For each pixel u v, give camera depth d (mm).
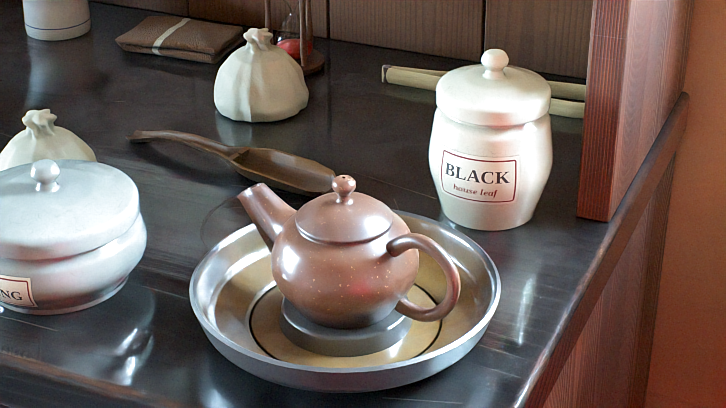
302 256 651
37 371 673
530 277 745
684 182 1029
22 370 676
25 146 805
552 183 846
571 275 747
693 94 993
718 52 971
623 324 925
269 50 933
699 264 1056
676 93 949
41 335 697
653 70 840
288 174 853
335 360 665
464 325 681
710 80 983
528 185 773
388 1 1035
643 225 923
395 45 1051
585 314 750
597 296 775
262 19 1092
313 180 844
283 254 661
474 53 1025
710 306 1069
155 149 894
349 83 992
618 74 753
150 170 867
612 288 854
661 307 1088
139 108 954
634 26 753
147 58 1039
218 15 1108
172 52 1034
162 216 811
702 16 963
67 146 809
